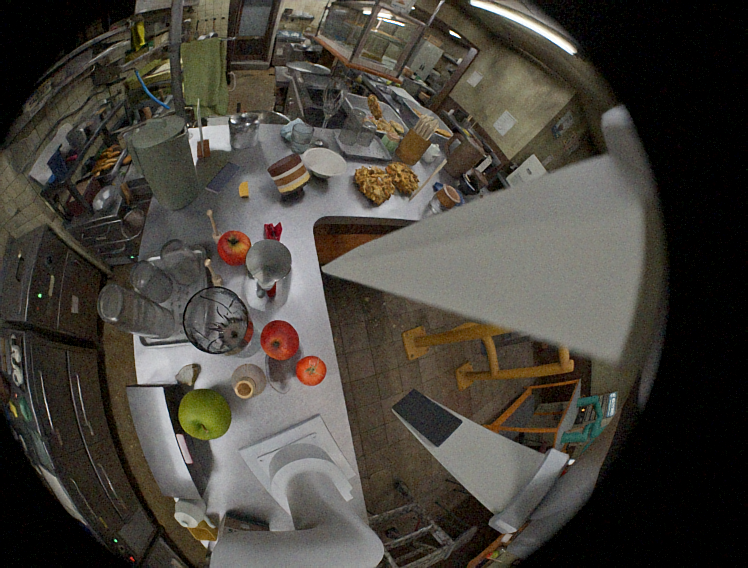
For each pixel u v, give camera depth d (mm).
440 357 1571
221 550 54
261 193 513
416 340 1490
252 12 1523
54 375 347
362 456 1143
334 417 375
